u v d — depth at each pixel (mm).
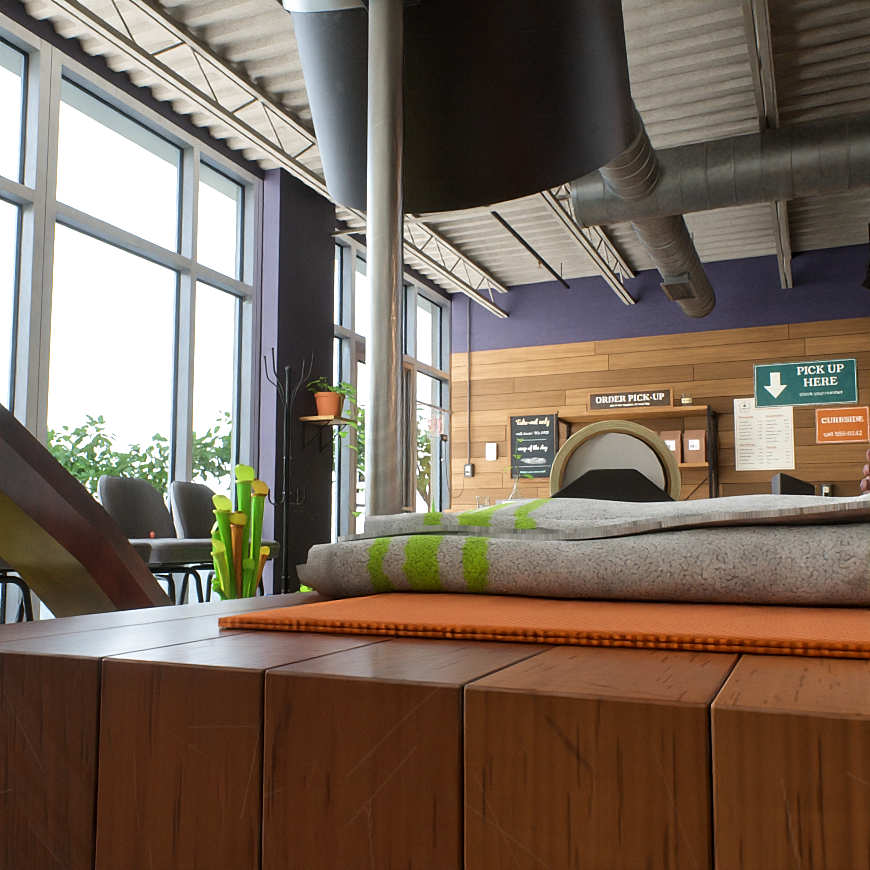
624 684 141
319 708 151
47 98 3762
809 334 6681
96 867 168
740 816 122
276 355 5103
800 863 119
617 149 765
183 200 4658
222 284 4875
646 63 4108
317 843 149
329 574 327
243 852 155
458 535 328
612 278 6523
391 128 583
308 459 5382
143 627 227
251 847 154
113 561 425
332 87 730
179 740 162
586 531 308
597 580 288
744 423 6820
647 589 283
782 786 121
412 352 7167
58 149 3810
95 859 168
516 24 665
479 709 139
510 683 142
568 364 7433
